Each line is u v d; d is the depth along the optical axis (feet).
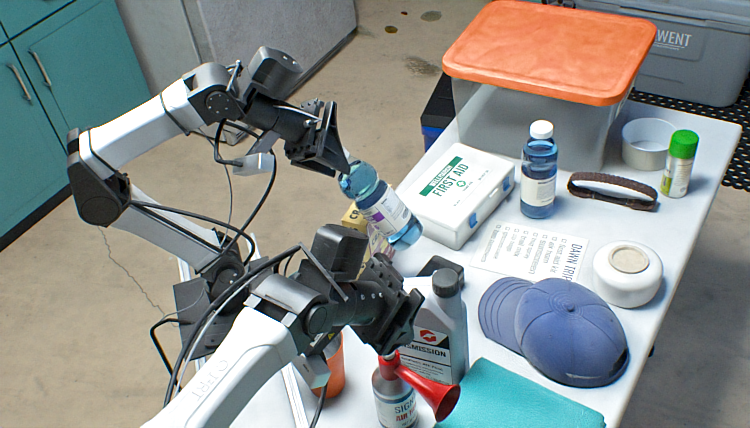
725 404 6.501
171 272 8.459
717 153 5.243
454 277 3.546
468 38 5.352
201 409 2.403
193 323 4.551
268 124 3.746
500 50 5.195
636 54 4.933
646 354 4.161
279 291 2.680
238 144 10.097
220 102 3.545
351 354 4.350
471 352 4.263
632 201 4.972
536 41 5.221
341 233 2.812
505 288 4.431
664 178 4.935
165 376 7.413
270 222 8.876
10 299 8.453
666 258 4.606
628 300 4.299
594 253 4.702
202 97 3.523
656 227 4.802
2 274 8.767
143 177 9.803
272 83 3.614
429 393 3.459
